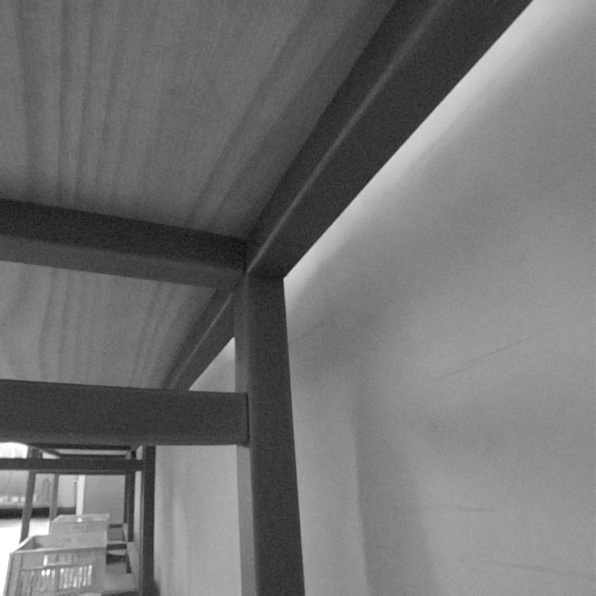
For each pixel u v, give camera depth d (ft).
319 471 1.204
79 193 0.953
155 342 2.040
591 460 0.498
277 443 0.993
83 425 0.811
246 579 0.882
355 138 0.709
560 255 0.582
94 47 0.612
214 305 1.512
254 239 1.125
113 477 11.164
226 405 0.977
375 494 0.937
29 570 4.239
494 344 0.684
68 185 0.920
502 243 0.691
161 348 2.137
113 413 0.850
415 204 0.935
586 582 0.476
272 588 0.835
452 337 0.782
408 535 0.809
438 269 0.841
